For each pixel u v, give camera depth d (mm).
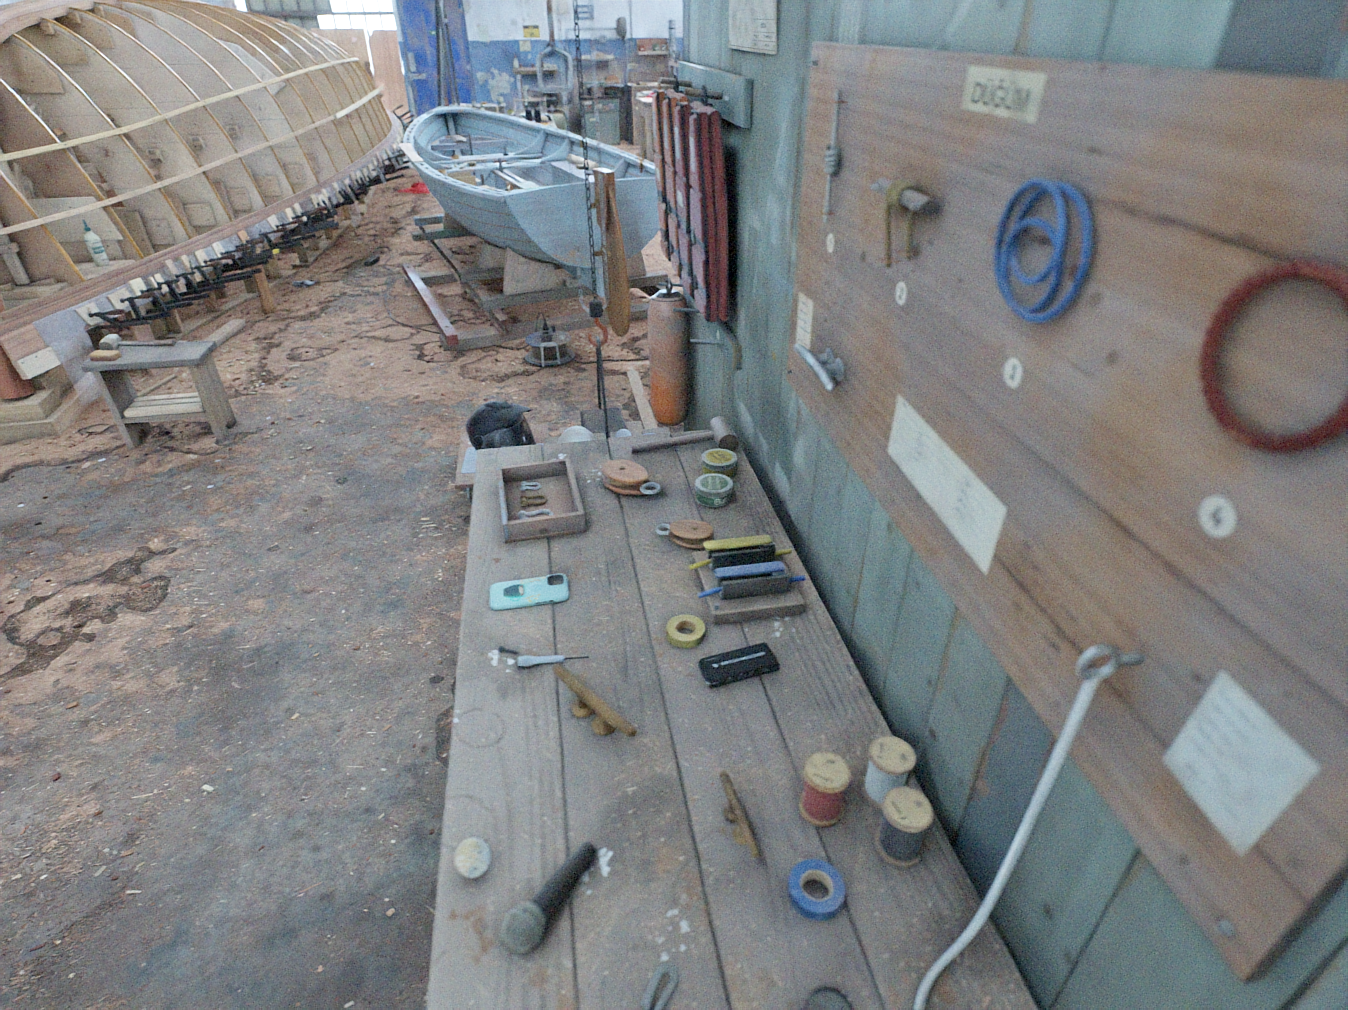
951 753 1106
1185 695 639
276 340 5149
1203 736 625
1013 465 845
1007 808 970
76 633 2702
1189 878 657
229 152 5427
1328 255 488
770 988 892
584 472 1907
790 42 1455
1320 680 522
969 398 920
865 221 1158
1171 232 604
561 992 892
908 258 1005
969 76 852
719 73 1903
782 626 1418
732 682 1297
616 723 1168
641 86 12151
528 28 12000
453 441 3892
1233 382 563
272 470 3662
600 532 1684
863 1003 878
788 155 1530
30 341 3844
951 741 1102
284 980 1719
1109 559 711
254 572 2986
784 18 1476
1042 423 787
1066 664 790
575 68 12404
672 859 1029
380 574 2965
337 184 6519
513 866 1023
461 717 1242
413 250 7084
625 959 922
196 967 1746
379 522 3272
